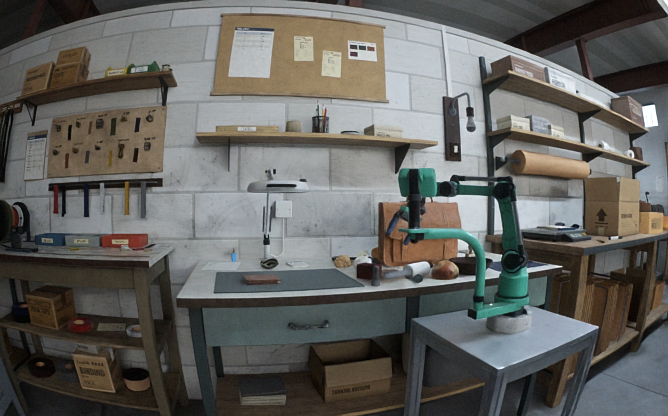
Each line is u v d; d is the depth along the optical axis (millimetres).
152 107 1577
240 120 1722
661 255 3552
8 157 1303
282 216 1766
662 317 2151
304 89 1786
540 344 803
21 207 1228
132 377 1318
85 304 1509
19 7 1479
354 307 1146
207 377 1025
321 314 1118
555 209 2306
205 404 1022
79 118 1453
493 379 714
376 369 1522
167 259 1585
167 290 1574
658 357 1490
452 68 2033
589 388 1504
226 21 1654
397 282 1251
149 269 1260
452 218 1600
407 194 929
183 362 1670
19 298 1349
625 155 2483
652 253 1708
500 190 966
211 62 1664
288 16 1737
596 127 2472
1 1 1157
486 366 747
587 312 1477
